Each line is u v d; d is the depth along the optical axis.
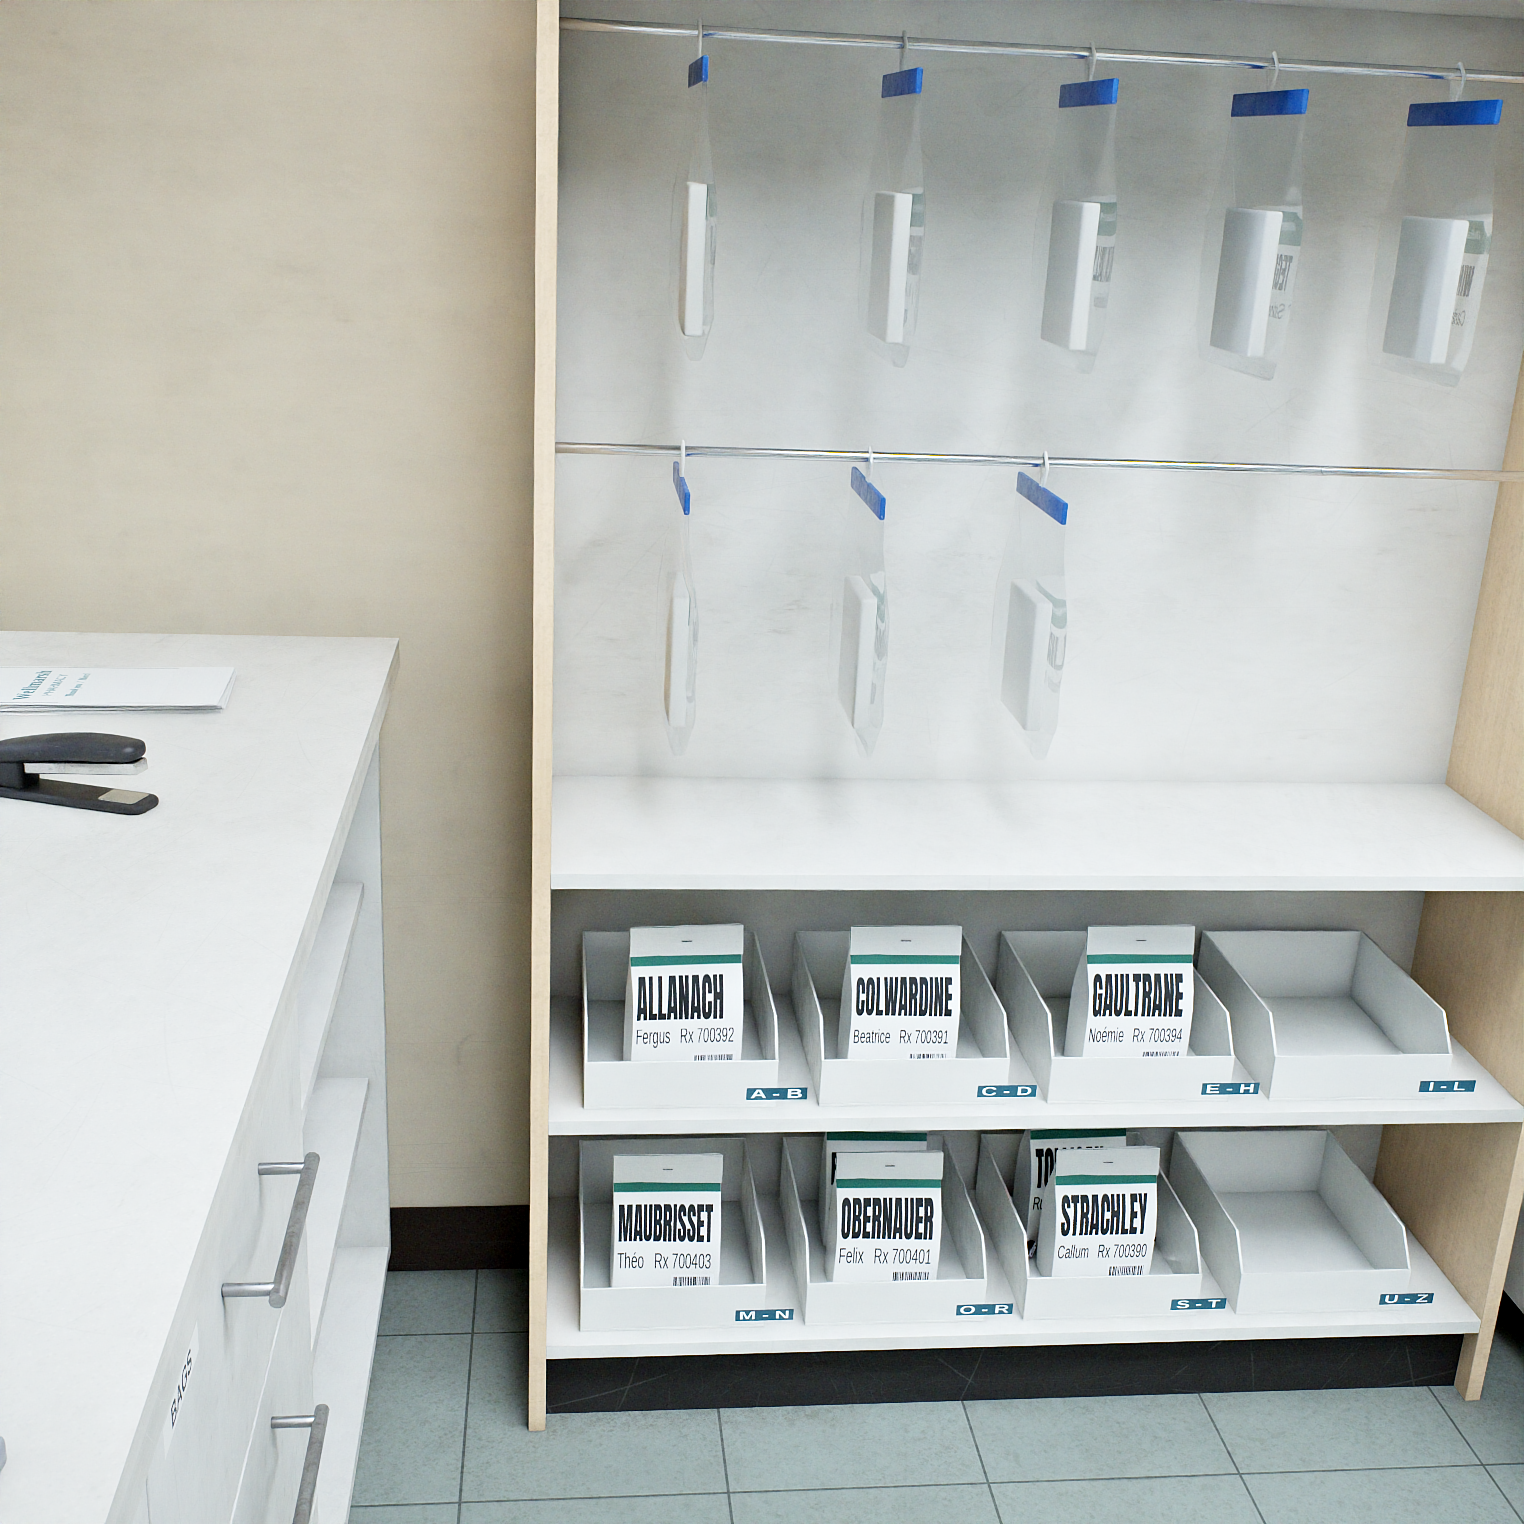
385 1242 2.264
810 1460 2.101
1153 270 2.071
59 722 1.688
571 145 1.960
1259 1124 2.093
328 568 2.097
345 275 1.993
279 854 1.404
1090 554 2.175
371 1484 2.030
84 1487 0.742
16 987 1.167
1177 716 2.256
